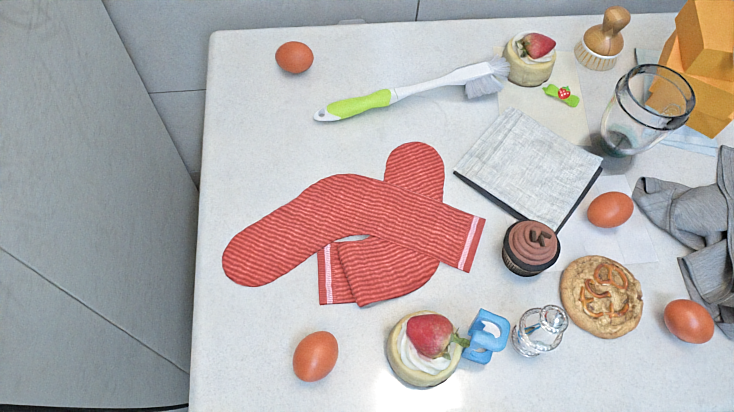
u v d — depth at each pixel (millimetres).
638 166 687
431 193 647
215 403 523
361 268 579
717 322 575
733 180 676
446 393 537
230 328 560
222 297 576
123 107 872
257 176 654
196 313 569
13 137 549
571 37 801
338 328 565
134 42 919
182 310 1126
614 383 549
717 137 718
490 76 712
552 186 654
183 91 1048
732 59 610
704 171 688
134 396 822
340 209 631
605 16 714
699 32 620
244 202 636
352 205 634
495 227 634
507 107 725
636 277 609
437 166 667
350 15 921
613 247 626
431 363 503
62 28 675
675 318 551
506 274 604
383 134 694
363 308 577
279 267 592
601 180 673
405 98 726
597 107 734
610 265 599
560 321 484
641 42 803
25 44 584
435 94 732
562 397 540
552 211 633
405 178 656
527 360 557
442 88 738
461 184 662
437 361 505
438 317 512
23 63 577
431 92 734
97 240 736
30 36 595
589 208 625
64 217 646
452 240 616
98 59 783
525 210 636
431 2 915
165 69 986
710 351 569
